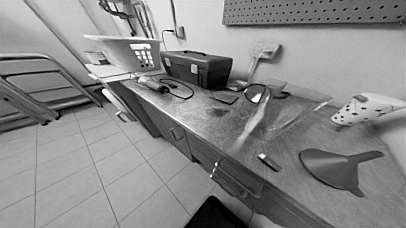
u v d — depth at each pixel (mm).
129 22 1081
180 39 828
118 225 609
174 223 627
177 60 546
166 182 801
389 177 224
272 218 398
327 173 204
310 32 402
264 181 211
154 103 414
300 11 374
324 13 346
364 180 216
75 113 1402
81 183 765
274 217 375
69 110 1447
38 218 613
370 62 360
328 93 475
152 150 1016
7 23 921
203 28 657
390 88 366
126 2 965
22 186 732
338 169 197
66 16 1093
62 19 1087
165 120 537
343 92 444
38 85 1134
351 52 372
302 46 437
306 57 450
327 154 221
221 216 641
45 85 1164
